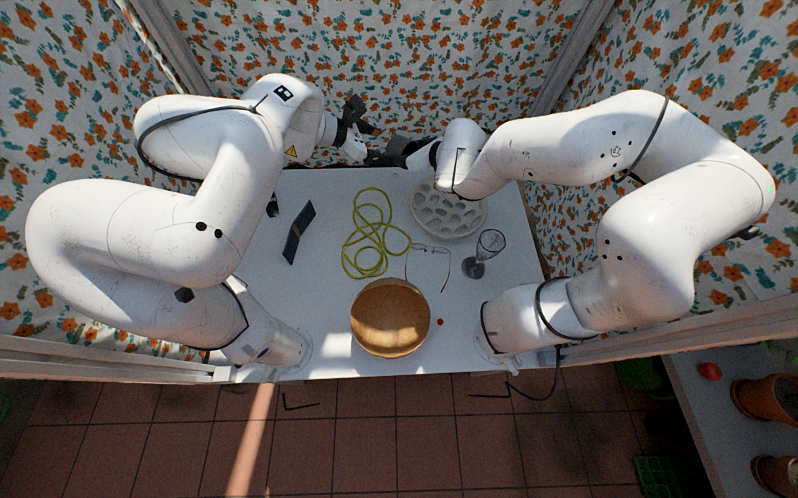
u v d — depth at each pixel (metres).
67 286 0.262
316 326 0.800
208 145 0.279
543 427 1.454
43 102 0.412
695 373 1.143
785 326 0.324
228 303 0.406
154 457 1.367
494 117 0.887
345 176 1.024
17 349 0.333
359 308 0.769
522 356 0.778
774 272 0.370
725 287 0.423
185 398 1.475
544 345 0.416
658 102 0.312
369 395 1.499
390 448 1.402
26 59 0.395
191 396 1.479
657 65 0.527
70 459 1.357
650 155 0.336
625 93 0.329
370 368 0.757
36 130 0.406
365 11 0.628
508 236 0.934
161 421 1.430
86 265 0.266
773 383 0.986
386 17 0.644
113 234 0.240
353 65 0.726
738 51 0.401
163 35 0.611
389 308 0.814
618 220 0.273
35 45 0.409
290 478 1.344
